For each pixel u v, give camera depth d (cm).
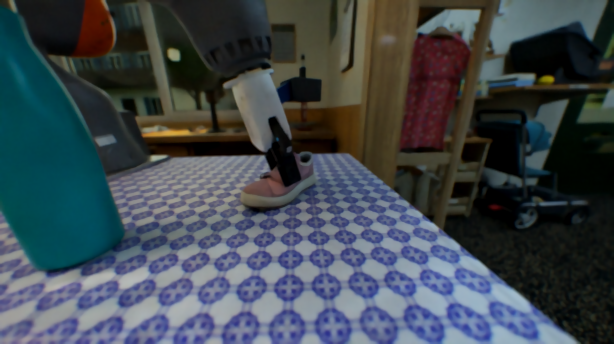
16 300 15.7
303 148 136.0
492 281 16.6
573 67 141.9
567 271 123.9
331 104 160.5
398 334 12.9
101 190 20.3
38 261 17.9
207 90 132.5
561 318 96.5
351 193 34.8
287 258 19.7
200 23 20.4
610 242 149.4
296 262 19.1
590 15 169.4
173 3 19.9
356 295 15.6
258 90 23.8
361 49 85.4
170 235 23.8
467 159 183.9
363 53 83.1
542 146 148.6
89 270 18.6
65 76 41.9
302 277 17.4
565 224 173.2
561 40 139.0
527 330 12.9
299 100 28.1
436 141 104.0
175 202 32.6
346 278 17.2
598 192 227.4
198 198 33.9
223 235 23.6
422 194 112.8
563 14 168.4
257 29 22.0
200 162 58.7
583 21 170.7
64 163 17.3
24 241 17.2
